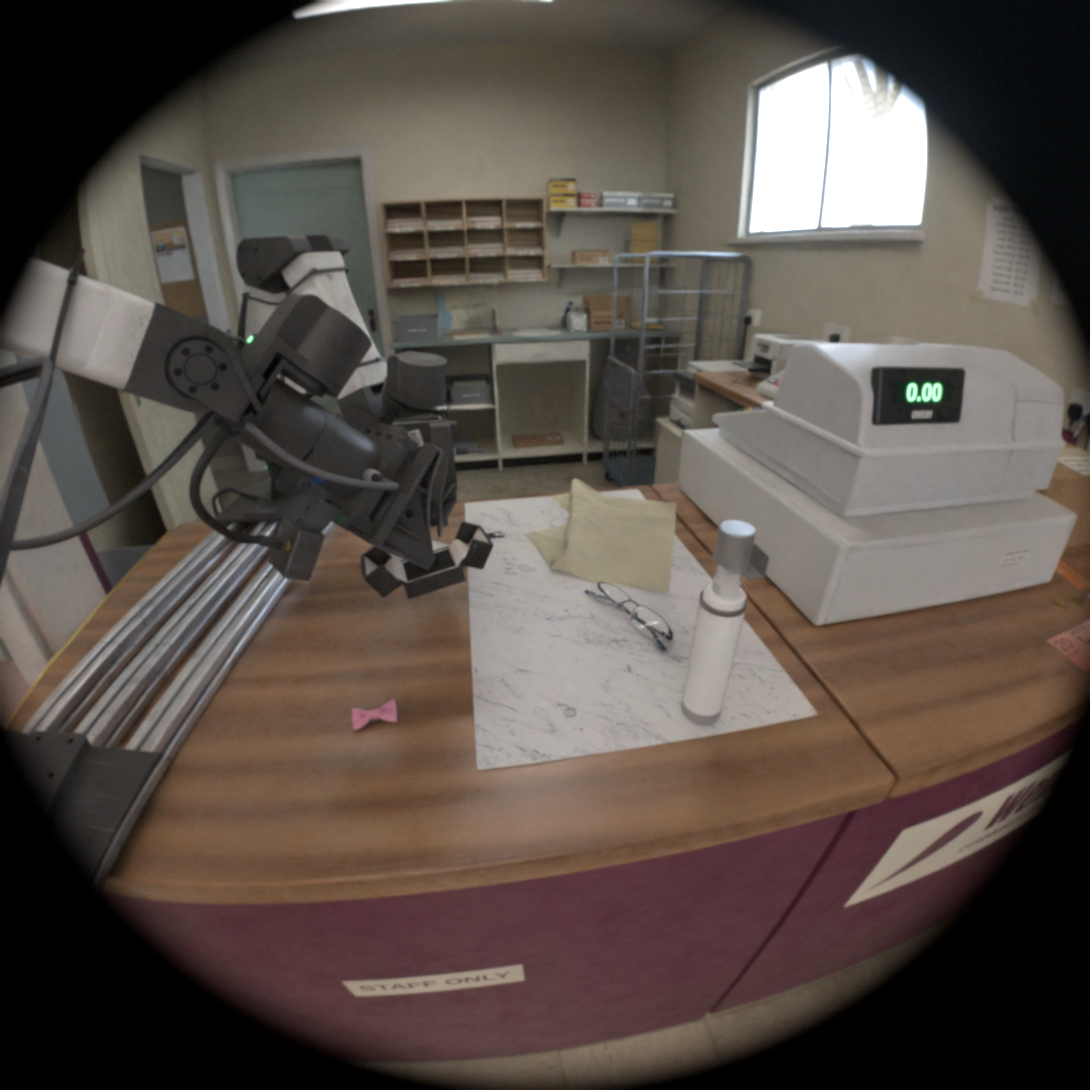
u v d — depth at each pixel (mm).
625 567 678
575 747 427
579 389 3510
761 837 427
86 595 599
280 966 442
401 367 584
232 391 308
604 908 450
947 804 479
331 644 554
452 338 3107
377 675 510
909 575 539
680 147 2896
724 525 368
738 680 491
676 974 601
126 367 264
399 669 518
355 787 395
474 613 597
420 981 491
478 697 480
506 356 3143
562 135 2991
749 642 540
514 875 350
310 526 400
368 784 397
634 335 3182
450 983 503
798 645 534
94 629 572
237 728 446
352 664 525
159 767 390
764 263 2256
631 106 2952
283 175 2920
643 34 2523
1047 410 527
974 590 574
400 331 3010
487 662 523
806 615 566
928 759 393
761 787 386
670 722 448
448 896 396
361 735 442
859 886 549
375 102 2746
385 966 460
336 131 2790
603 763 414
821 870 493
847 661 508
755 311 2337
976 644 516
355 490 409
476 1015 583
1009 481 551
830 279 1840
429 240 3178
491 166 3026
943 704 445
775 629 567
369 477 398
